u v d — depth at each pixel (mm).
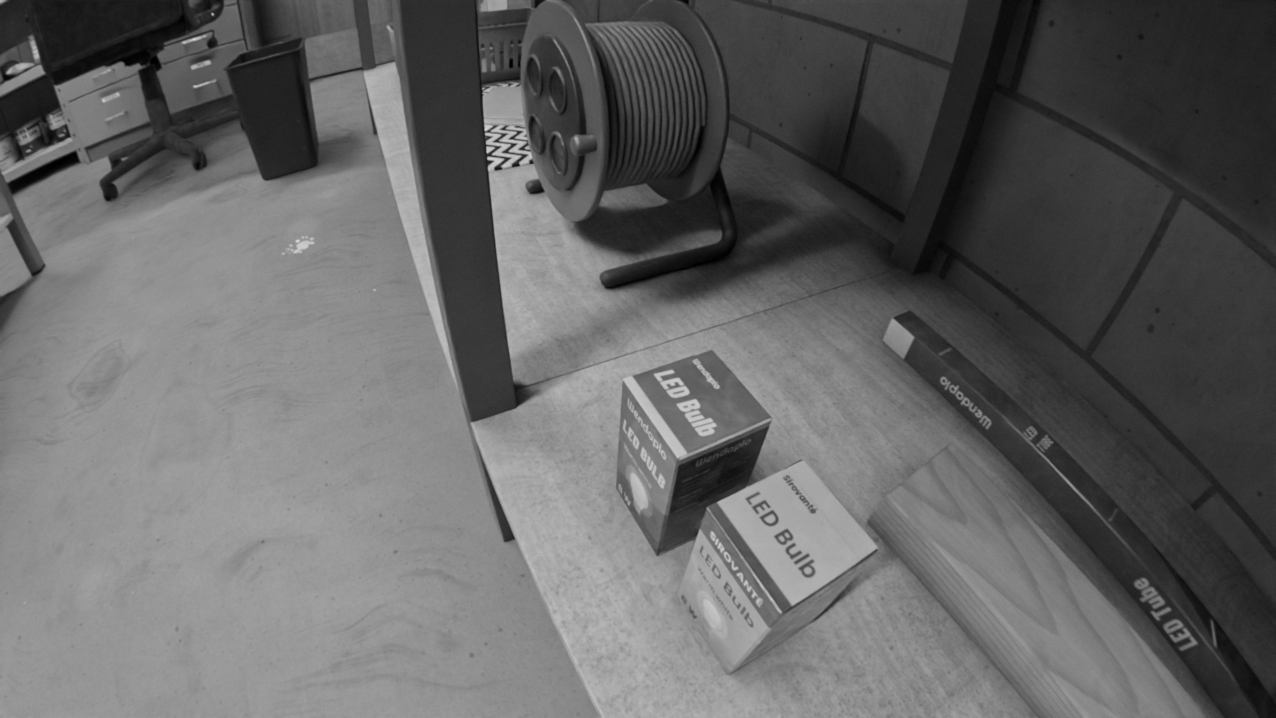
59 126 1465
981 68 429
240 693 384
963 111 468
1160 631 252
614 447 401
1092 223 432
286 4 1952
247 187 1216
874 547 223
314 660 427
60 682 320
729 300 544
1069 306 485
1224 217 291
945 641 282
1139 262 393
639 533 348
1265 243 254
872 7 596
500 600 502
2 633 327
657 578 323
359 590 492
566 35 445
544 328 499
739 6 824
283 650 428
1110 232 415
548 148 538
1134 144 359
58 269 935
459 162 279
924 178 545
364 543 534
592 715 420
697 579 274
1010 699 245
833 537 227
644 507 327
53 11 763
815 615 272
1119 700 198
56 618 374
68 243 1035
